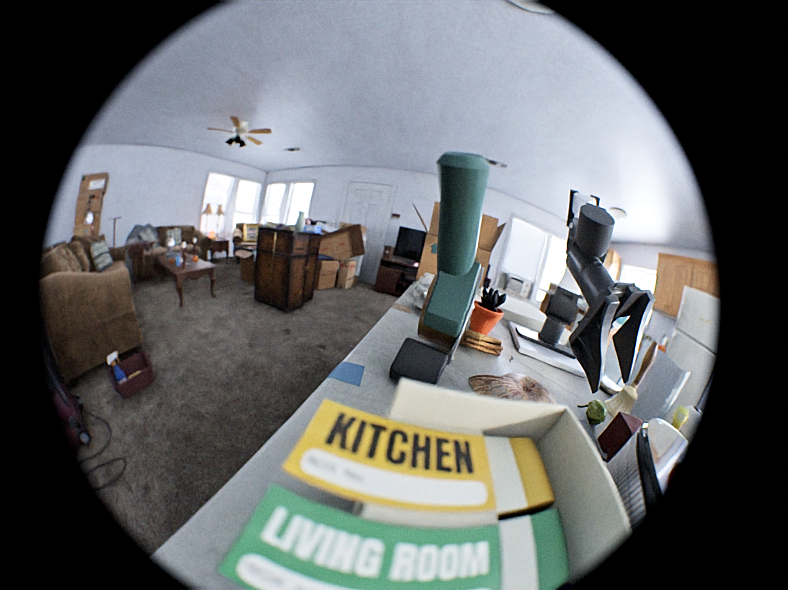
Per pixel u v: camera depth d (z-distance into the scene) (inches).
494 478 2.17
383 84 38.69
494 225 23.62
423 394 3.41
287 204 161.21
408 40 16.53
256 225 148.66
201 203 104.64
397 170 126.45
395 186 129.85
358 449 2.65
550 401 6.65
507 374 9.40
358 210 144.07
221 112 41.47
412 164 112.42
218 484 13.59
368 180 134.14
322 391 6.78
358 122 68.53
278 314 72.18
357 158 118.24
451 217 5.27
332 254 131.11
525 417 3.14
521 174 72.39
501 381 8.21
